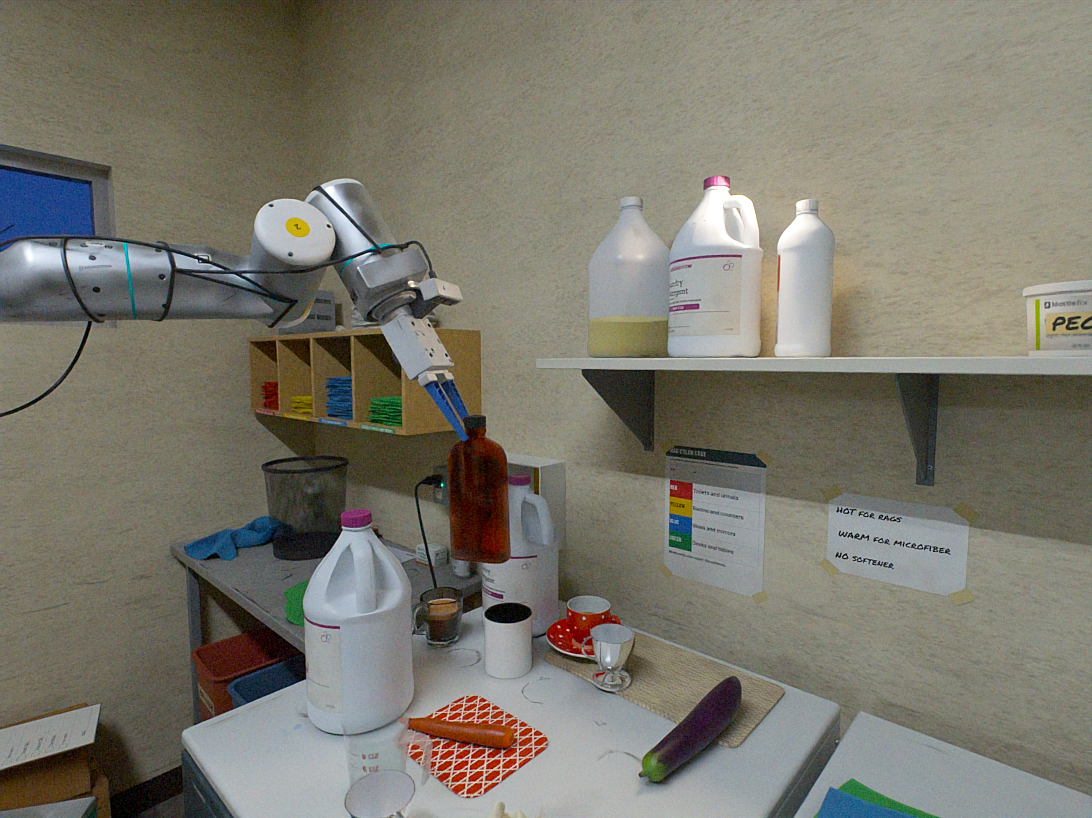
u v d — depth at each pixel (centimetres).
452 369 153.0
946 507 88.9
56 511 173.5
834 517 100.0
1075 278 77.5
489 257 155.3
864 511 96.7
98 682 183.4
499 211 151.6
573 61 132.2
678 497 120.5
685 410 118.3
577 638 102.5
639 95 121.1
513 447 153.5
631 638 91.5
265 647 211.0
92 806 87.1
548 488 137.2
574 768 74.5
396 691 83.6
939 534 89.7
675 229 117.3
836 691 101.6
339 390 170.2
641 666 98.3
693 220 94.7
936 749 78.0
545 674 96.7
